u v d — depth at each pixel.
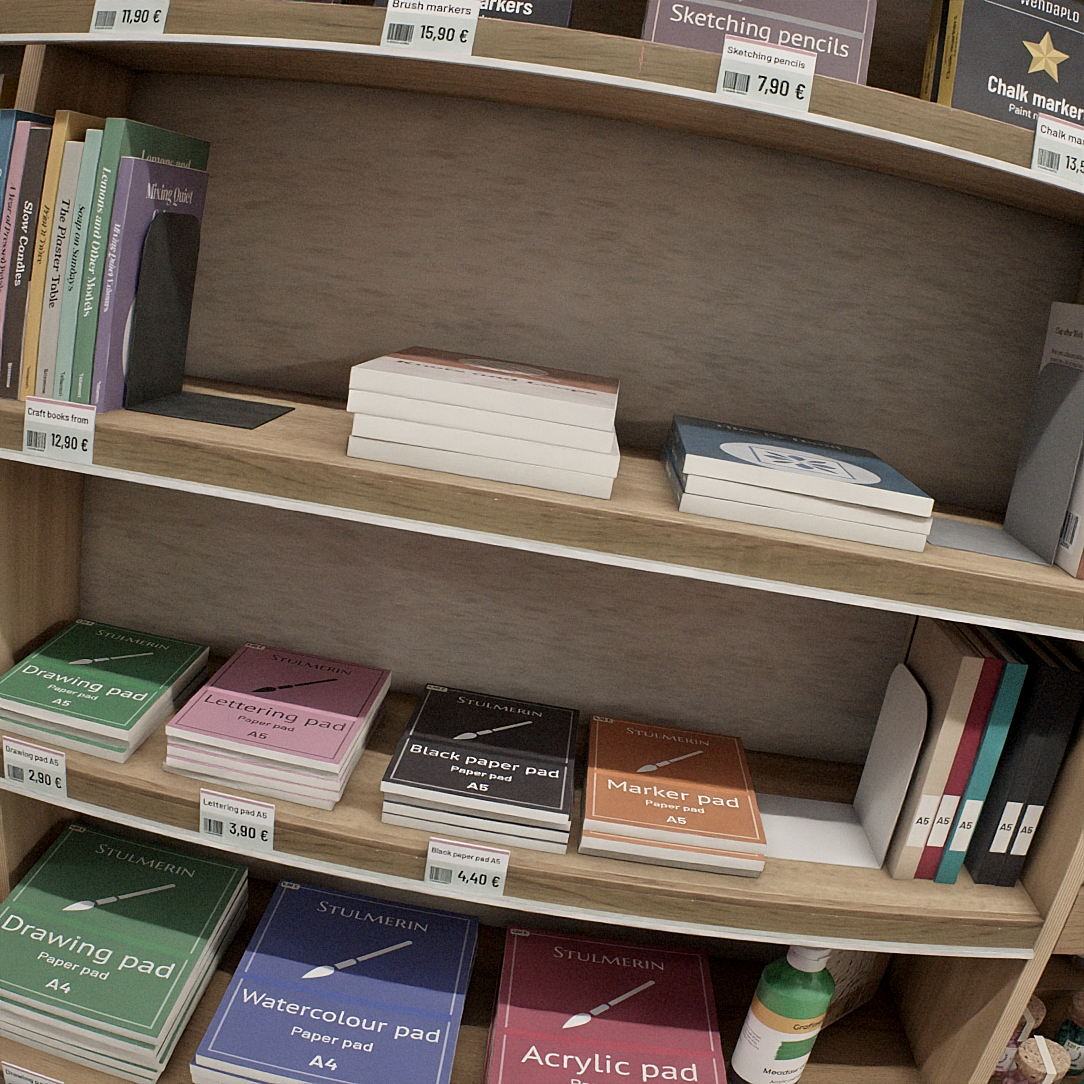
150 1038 0.775
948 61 0.738
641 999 0.967
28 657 0.910
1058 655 0.856
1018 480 0.898
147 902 0.957
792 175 0.953
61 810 1.082
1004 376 0.987
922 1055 0.969
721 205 0.963
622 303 0.988
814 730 1.079
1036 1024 0.933
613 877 0.808
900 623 1.049
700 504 0.764
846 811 0.971
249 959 0.912
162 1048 0.792
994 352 0.982
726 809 0.879
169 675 0.942
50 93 0.795
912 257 0.966
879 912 0.803
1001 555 0.804
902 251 0.965
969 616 0.734
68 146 0.726
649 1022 0.933
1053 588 0.735
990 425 0.999
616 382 0.939
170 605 1.076
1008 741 0.860
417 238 0.981
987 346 0.981
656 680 1.073
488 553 1.049
